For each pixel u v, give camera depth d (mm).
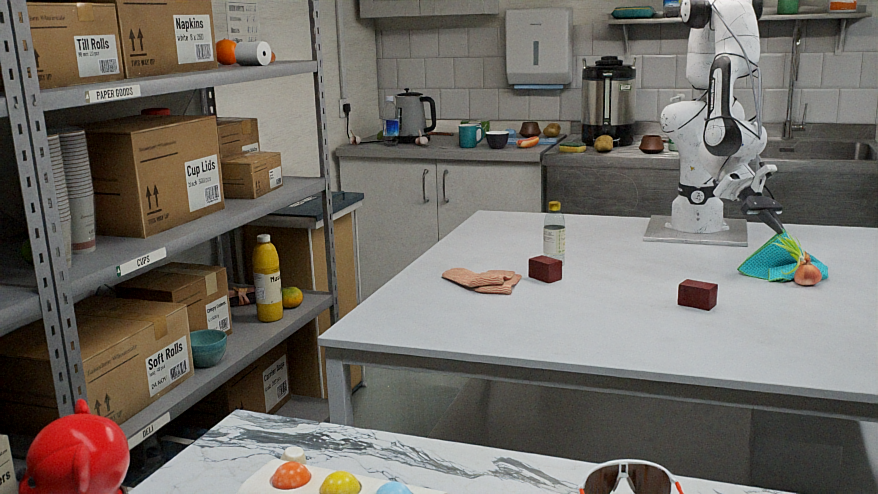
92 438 850
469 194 3628
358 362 1789
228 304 2475
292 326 2583
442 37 4043
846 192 3069
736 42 2148
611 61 3505
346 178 3805
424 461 1244
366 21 4051
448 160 3618
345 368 1822
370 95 4148
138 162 1986
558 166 3400
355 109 3995
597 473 1120
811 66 3546
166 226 2097
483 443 2460
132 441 1905
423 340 1760
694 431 2492
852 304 1896
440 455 1260
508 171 3542
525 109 4001
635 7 3560
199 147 2202
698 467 2295
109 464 848
